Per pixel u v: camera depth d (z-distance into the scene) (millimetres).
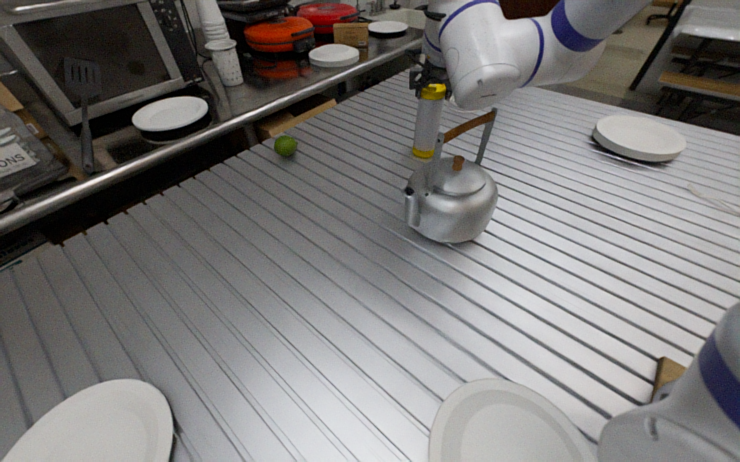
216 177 854
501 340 517
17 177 790
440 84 784
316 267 632
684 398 221
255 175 857
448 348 510
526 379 474
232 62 1123
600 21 388
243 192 807
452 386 469
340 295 584
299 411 450
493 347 509
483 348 508
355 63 1322
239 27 1534
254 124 1181
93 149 878
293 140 889
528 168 852
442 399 458
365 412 447
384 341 520
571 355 498
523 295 576
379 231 698
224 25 1156
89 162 794
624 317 541
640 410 242
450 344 514
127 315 565
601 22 389
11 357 527
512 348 507
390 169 863
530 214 726
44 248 949
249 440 427
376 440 424
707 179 802
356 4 1977
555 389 463
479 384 468
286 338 528
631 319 538
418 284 598
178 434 442
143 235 705
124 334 539
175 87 1078
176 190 818
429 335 526
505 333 525
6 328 552
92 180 782
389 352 507
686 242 656
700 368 210
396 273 617
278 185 823
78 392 458
